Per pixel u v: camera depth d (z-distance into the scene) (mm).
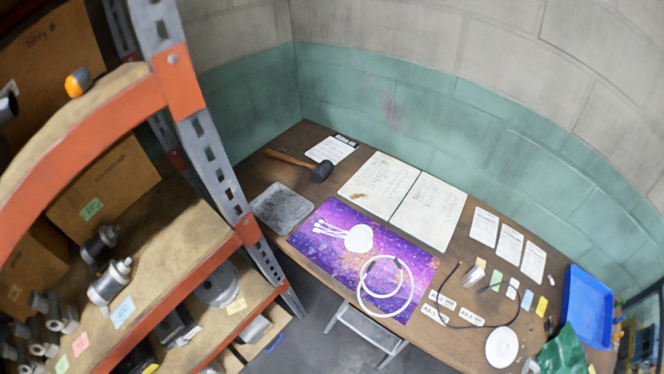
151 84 205
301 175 908
